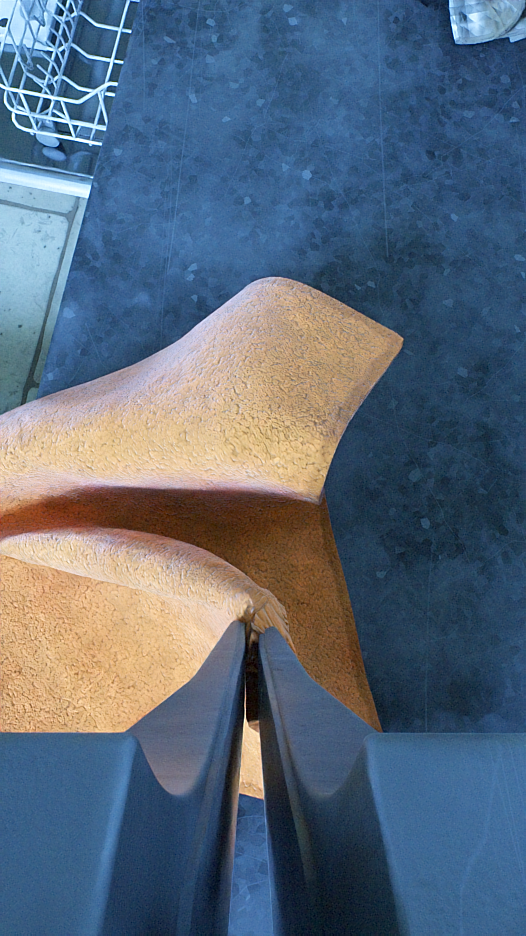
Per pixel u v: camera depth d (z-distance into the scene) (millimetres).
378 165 289
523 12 300
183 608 233
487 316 279
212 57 296
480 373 274
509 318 279
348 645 252
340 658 251
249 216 283
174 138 289
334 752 79
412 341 276
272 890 112
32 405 224
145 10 299
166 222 282
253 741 230
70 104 1105
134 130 289
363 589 258
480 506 265
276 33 299
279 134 291
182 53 296
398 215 286
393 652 254
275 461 175
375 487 265
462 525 263
